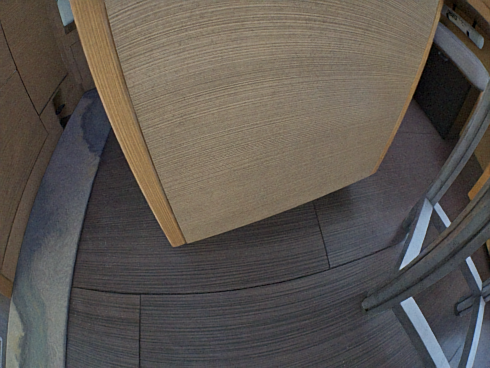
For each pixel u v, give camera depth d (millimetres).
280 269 464
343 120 307
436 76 661
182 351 372
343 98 273
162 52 166
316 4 168
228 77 207
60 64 718
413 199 537
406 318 255
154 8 136
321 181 419
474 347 141
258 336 389
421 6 165
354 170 440
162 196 298
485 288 188
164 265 474
